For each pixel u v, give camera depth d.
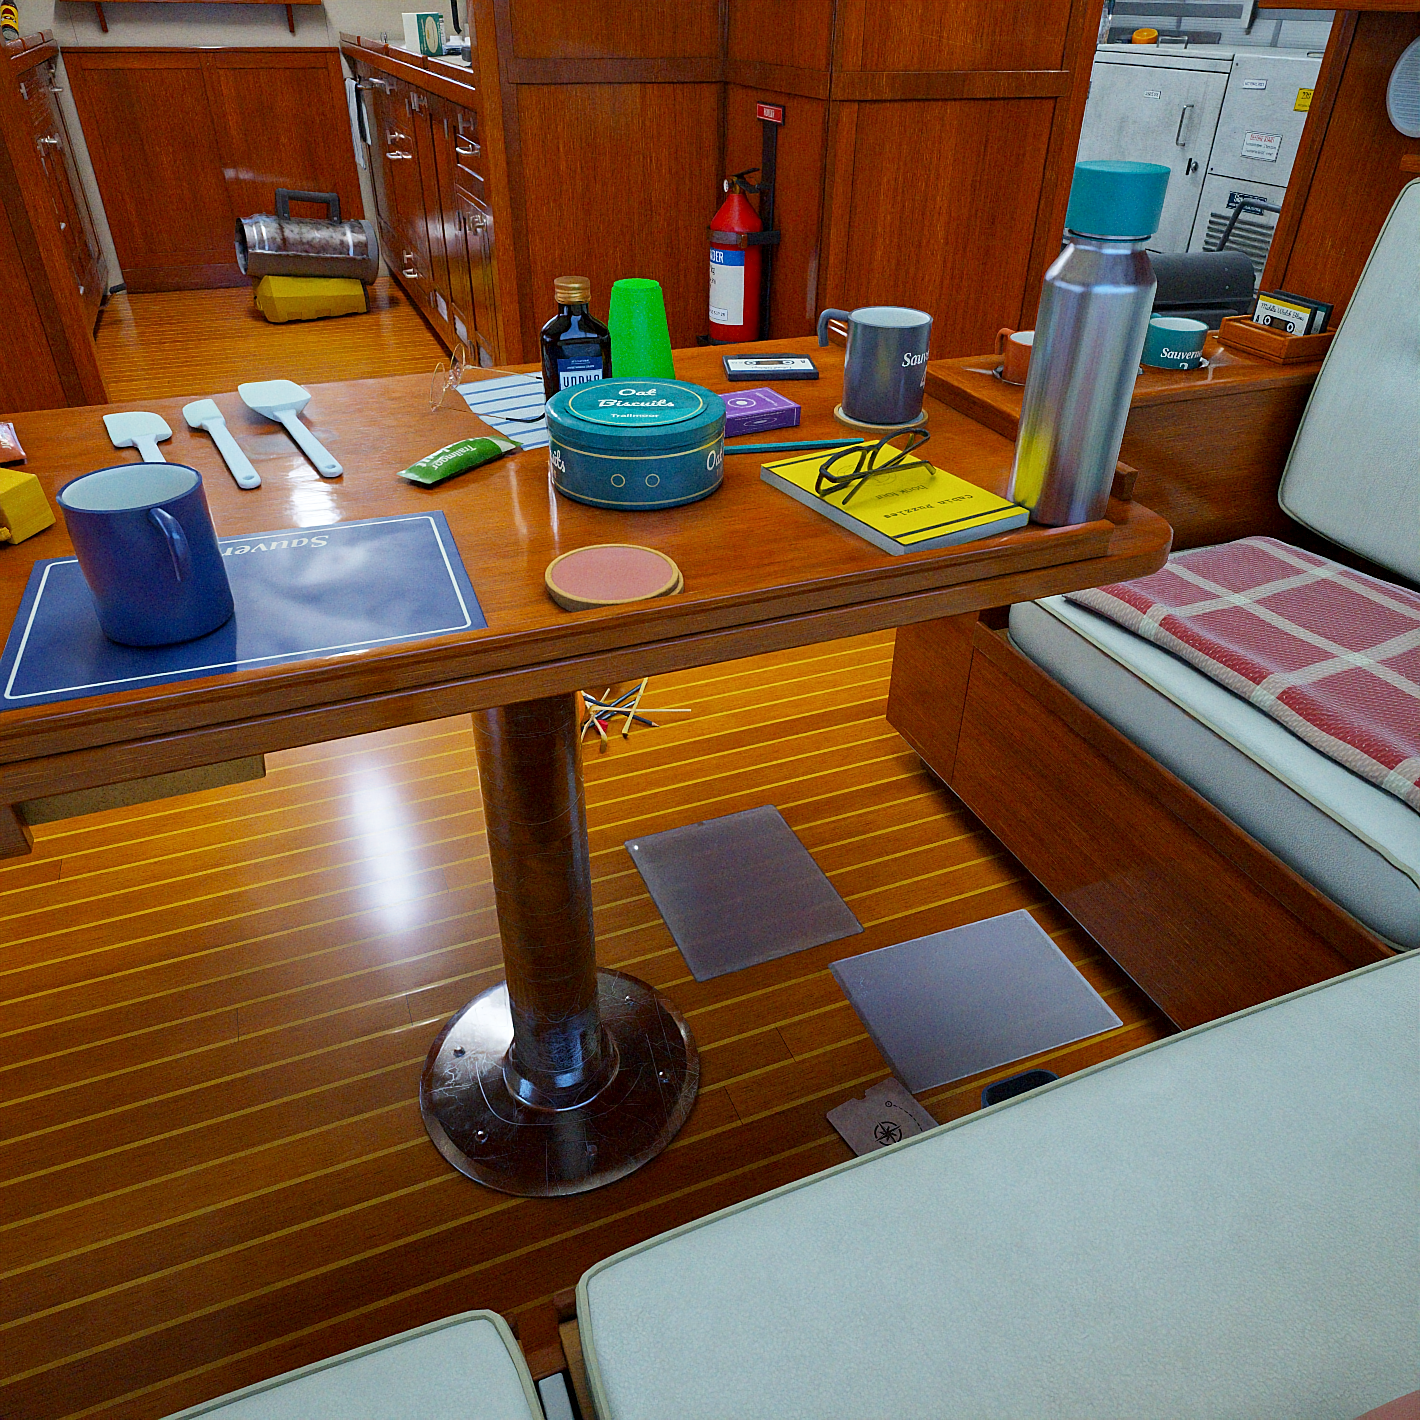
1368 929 1.018
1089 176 0.740
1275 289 1.633
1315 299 1.579
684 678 2.033
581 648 0.684
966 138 2.110
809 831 1.667
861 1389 0.571
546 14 2.163
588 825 1.671
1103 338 0.777
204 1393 0.989
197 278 4.542
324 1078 1.276
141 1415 0.973
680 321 2.598
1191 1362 0.581
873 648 2.138
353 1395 0.577
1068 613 1.337
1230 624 1.243
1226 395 1.436
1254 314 1.570
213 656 0.669
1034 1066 1.306
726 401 1.055
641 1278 0.635
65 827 1.648
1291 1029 0.788
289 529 0.827
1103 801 1.317
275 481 0.919
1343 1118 0.712
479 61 2.157
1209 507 1.549
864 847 1.637
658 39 2.264
